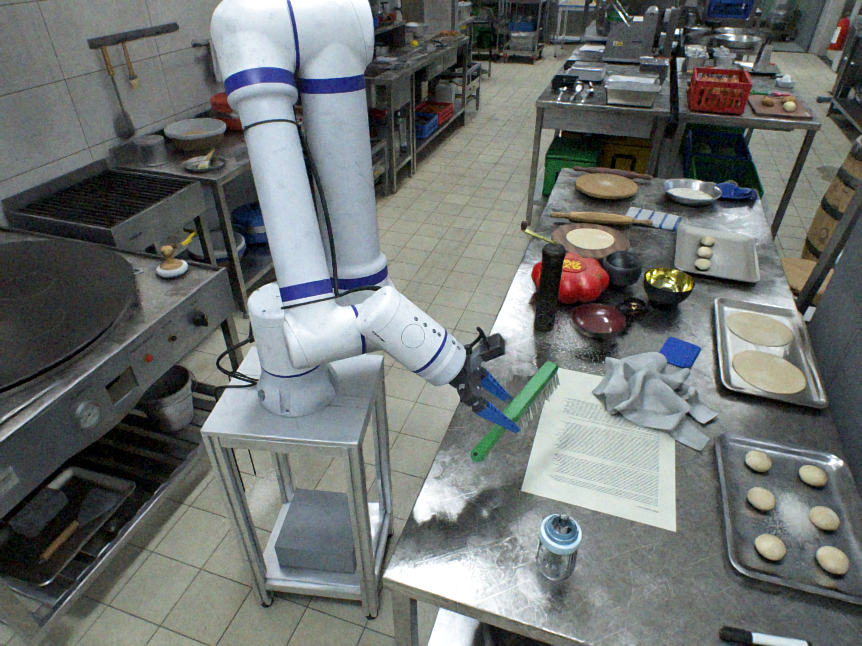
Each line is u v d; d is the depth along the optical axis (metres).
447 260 3.648
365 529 1.487
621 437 1.272
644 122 3.479
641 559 1.028
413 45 5.070
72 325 1.664
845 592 0.970
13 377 1.473
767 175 4.885
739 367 1.466
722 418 1.322
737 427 1.298
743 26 9.180
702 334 1.593
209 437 1.352
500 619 0.949
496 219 4.156
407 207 4.333
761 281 1.830
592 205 2.327
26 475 1.424
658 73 3.734
